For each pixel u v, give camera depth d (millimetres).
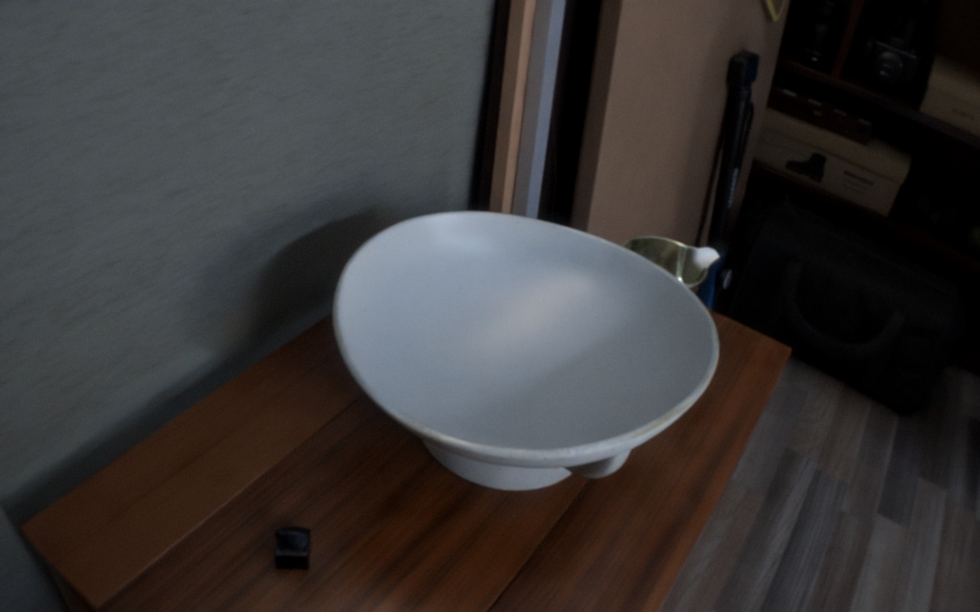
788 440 1214
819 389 1336
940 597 973
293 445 562
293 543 466
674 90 992
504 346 611
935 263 1658
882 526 1078
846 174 1435
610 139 889
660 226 1158
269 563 476
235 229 598
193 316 596
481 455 440
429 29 704
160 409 604
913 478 1172
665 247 729
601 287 644
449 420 512
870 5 1416
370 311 570
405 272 615
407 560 495
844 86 1345
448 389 551
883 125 1593
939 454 1229
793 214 1379
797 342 1369
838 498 1118
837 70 1338
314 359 643
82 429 533
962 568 1020
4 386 453
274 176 611
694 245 1354
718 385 689
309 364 637
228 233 592
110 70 430
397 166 763
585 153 893
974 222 1381
